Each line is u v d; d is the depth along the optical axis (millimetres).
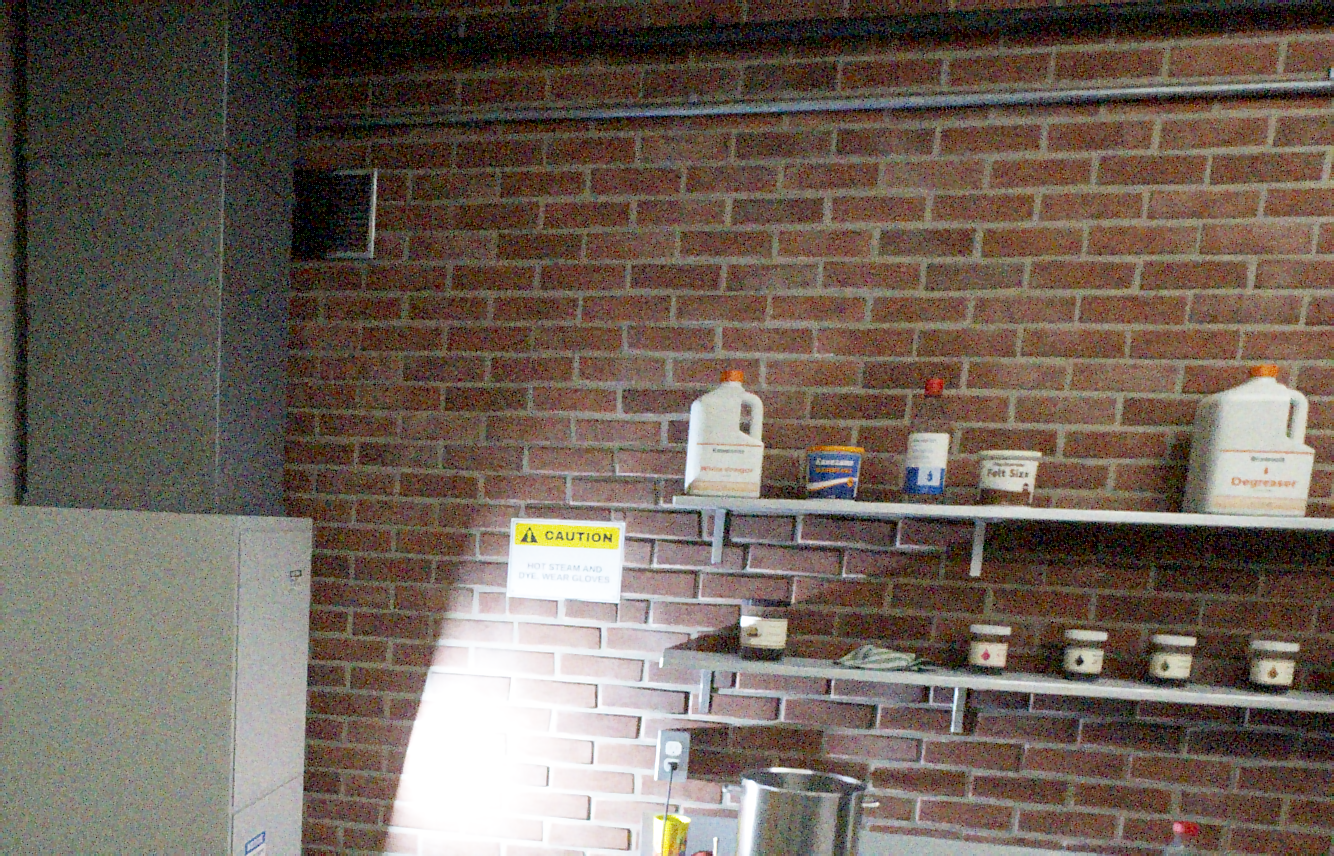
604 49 2747
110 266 2488
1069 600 2666
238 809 2594
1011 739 2732
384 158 2898
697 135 2722
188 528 2481
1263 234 2486
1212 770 2641
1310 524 2348
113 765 2594
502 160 2832
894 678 2570
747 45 2674
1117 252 2553
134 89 2426
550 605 2944
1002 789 2748
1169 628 2626
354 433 3006
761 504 2589
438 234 2893
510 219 2845
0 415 2598
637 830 2966
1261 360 2519
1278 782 2612
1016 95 2538
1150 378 2570
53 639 2589
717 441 2621
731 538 2822
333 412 3013
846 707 2808
